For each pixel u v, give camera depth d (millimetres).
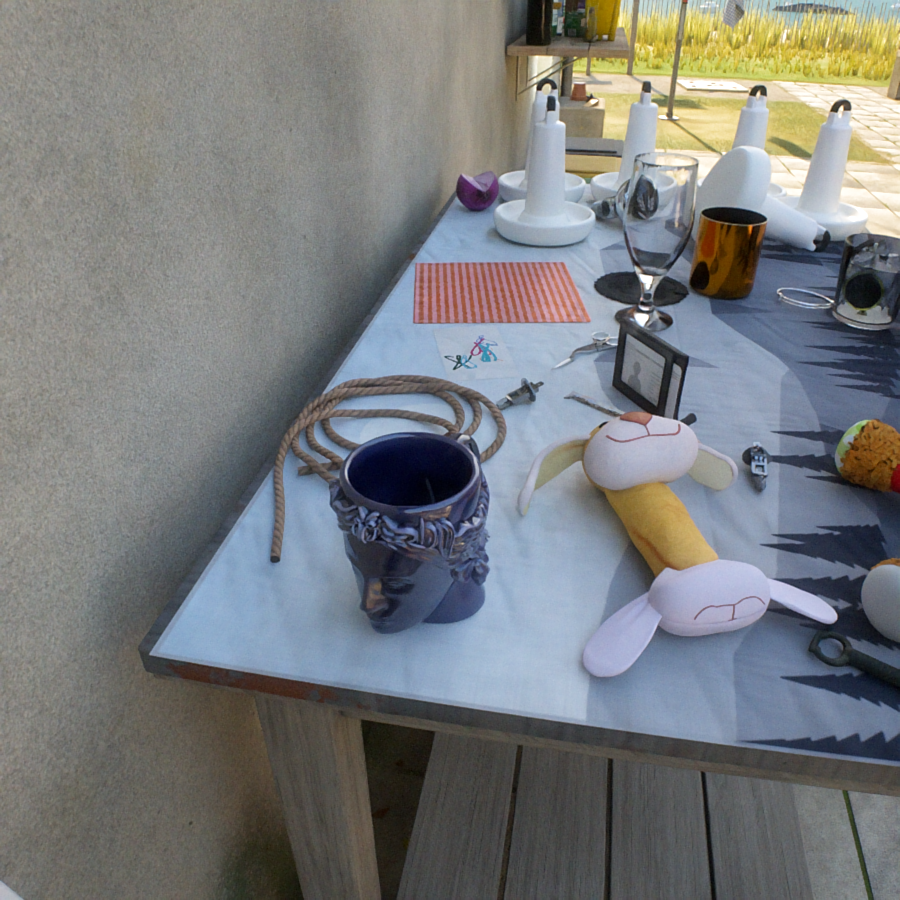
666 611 432
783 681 423
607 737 409
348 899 689
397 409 670
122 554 495
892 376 741
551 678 427
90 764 477
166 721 575
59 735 443
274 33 636
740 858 882
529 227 1046
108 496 473
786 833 907
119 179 448
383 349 791
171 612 472
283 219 703
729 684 422
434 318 856
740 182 966
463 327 835
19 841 412
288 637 454
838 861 1089
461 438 459
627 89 8233
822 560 510
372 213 993
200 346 572
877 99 8053
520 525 544
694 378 735
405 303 897
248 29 588
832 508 559
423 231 1316
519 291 926
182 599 482
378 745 1273
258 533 537
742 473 598
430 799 954
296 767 577
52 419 412
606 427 522
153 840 569
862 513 553
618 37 2496
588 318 856
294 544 527
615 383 715
